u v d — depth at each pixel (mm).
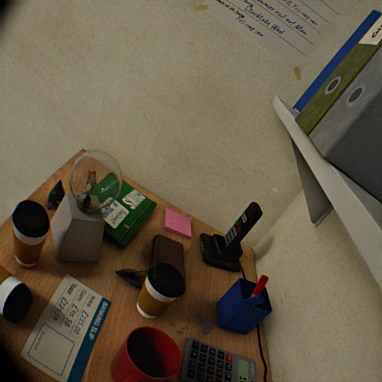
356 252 539
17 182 681
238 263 743
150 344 352
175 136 731
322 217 693
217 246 713
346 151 282
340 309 487
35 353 231
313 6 642
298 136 406
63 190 466
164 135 724
